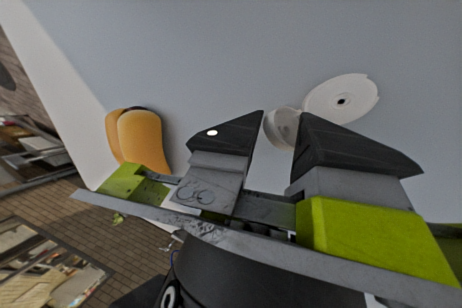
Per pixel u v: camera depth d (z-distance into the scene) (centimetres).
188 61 11.4
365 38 7.6
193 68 11.6
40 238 205.2
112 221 163.8
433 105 8.3
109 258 135.5
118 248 144.3
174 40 10.8
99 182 36.2
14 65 143.9
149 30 11.0
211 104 12.9
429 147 9.5
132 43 12.1
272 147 13.4
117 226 161.1
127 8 10.6
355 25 7.5
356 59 8.2
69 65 16.0
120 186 6.3
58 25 13.4
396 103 8.7
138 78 13.9
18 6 13.7
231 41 9.7
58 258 268.3
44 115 185.2
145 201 7.0
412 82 8.0
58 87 19.0
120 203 5.0
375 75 8.3
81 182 191.9
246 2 8.3
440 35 6.8
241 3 8.4
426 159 9.9
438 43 7.0
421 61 7.5
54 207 156.8
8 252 183.3
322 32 8.0
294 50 8.9
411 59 7.5
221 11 8.9
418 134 9.3
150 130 14.3
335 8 7.4
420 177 10.7
